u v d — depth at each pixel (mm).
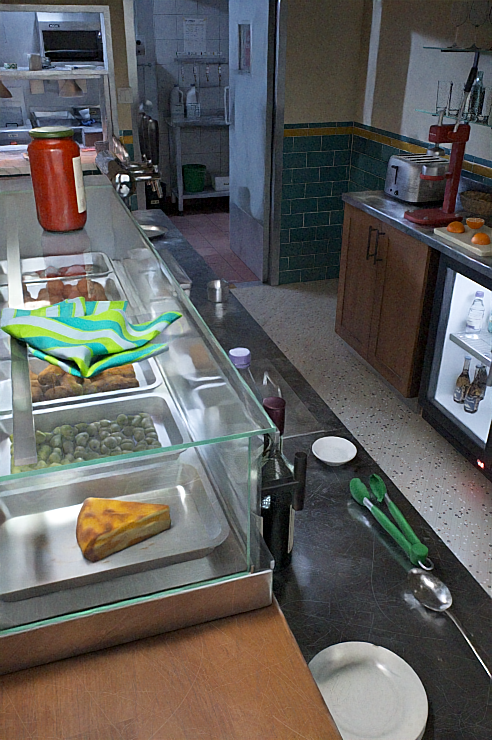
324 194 4506
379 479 1191
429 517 2511
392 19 3733
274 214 4454
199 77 6195
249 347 1767
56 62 5410
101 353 735
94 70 3712
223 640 715
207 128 6435
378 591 1013
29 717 635
